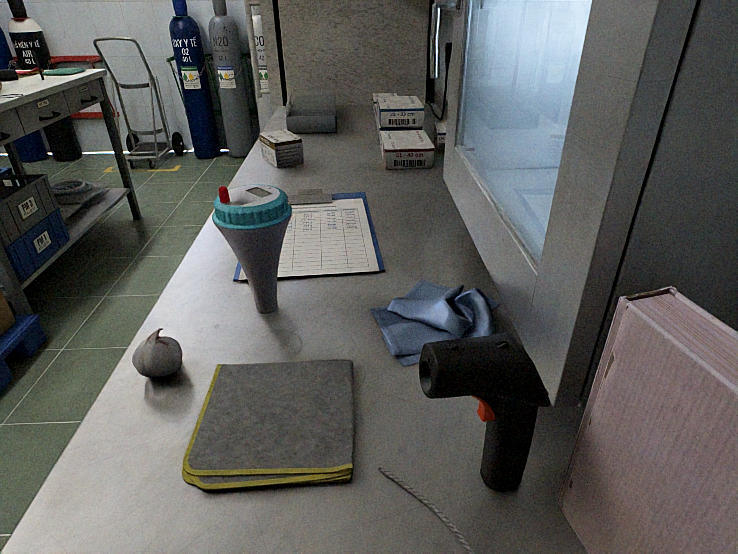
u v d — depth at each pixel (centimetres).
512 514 39.3
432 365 32.5
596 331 37.8
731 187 31.9
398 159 113.1
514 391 33.9
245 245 56.1
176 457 44.4
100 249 274.9
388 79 181.8
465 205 74.0
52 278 247.6
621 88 29.8
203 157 418.8
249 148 420.0
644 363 28.2
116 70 404.7
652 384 27.8
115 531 38.4
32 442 157.6
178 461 44.0
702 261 34.8
